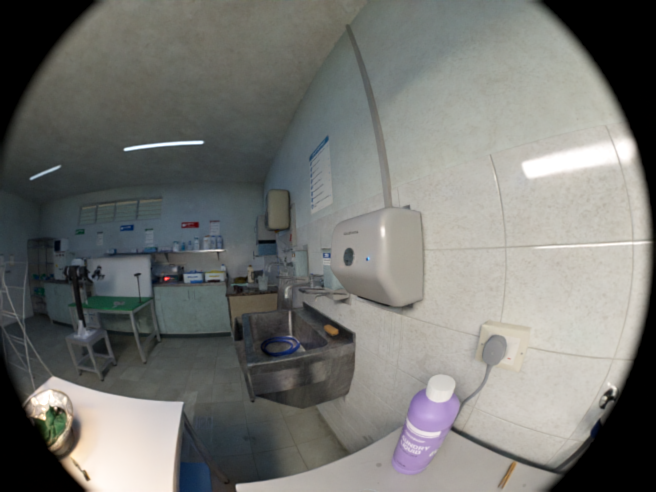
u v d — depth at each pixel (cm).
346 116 75.5
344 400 81.1
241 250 323.8
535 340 16.4
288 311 125.9
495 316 26.1
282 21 54.2
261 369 58.2
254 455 66.4
